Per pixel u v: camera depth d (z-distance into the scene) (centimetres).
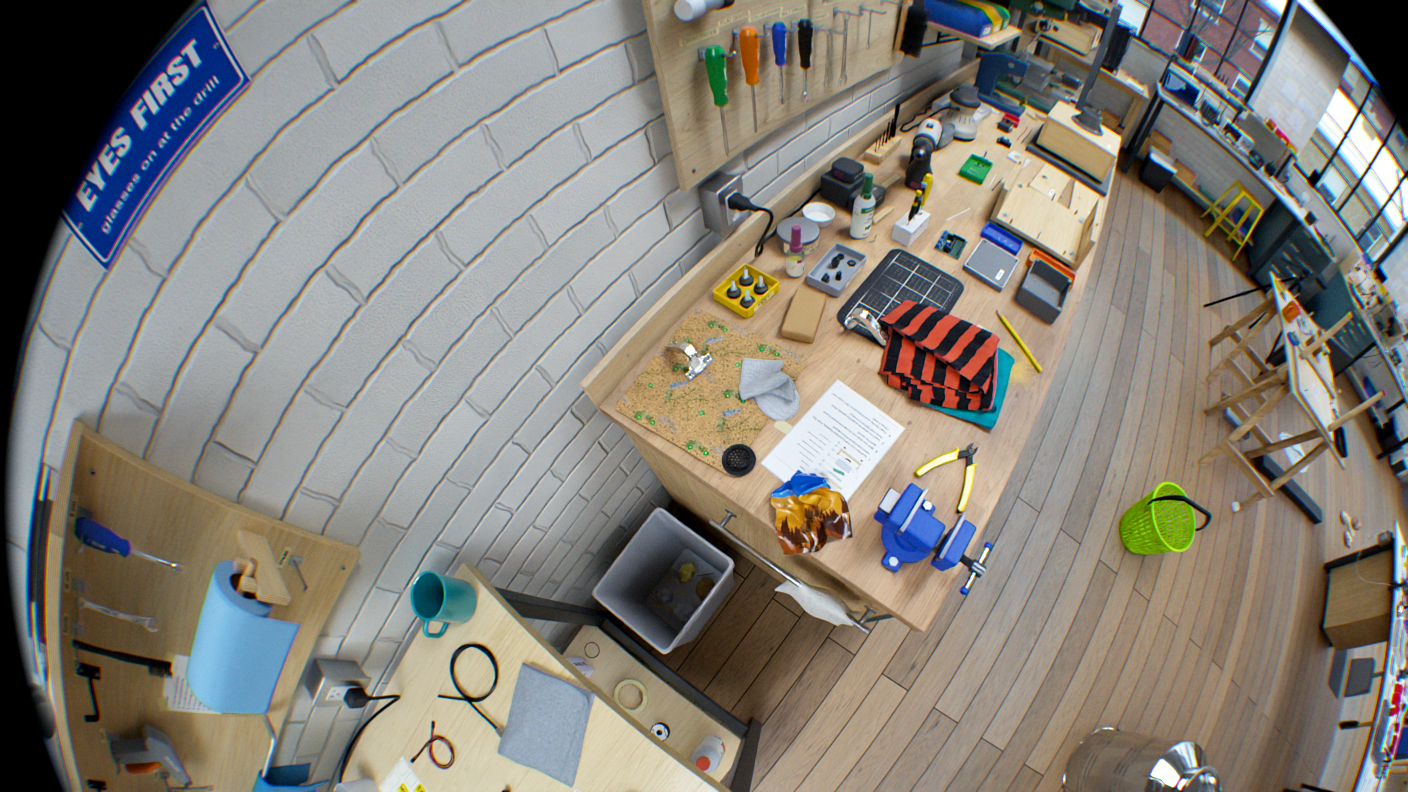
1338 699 105.1
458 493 66.8
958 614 152.6
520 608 89.0
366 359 39.9
